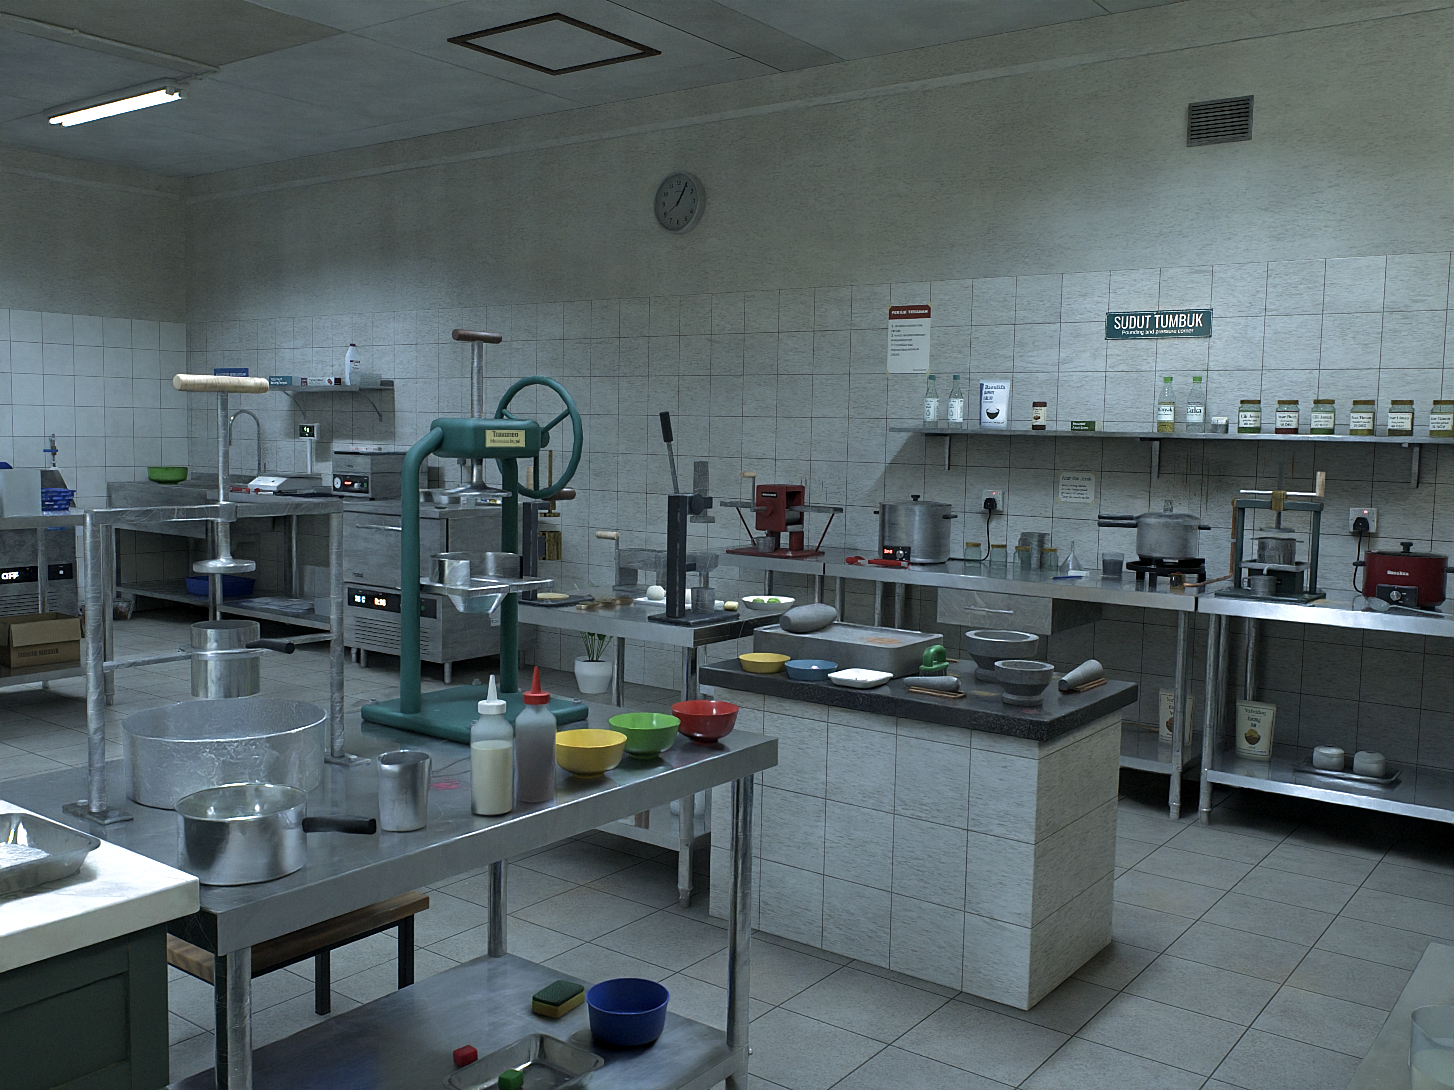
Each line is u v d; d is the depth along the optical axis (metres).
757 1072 2.747
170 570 9.229
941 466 5.722
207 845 1.584
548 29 5.509
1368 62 4.626
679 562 3.635
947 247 5.646
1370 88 4.627
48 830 1.507
